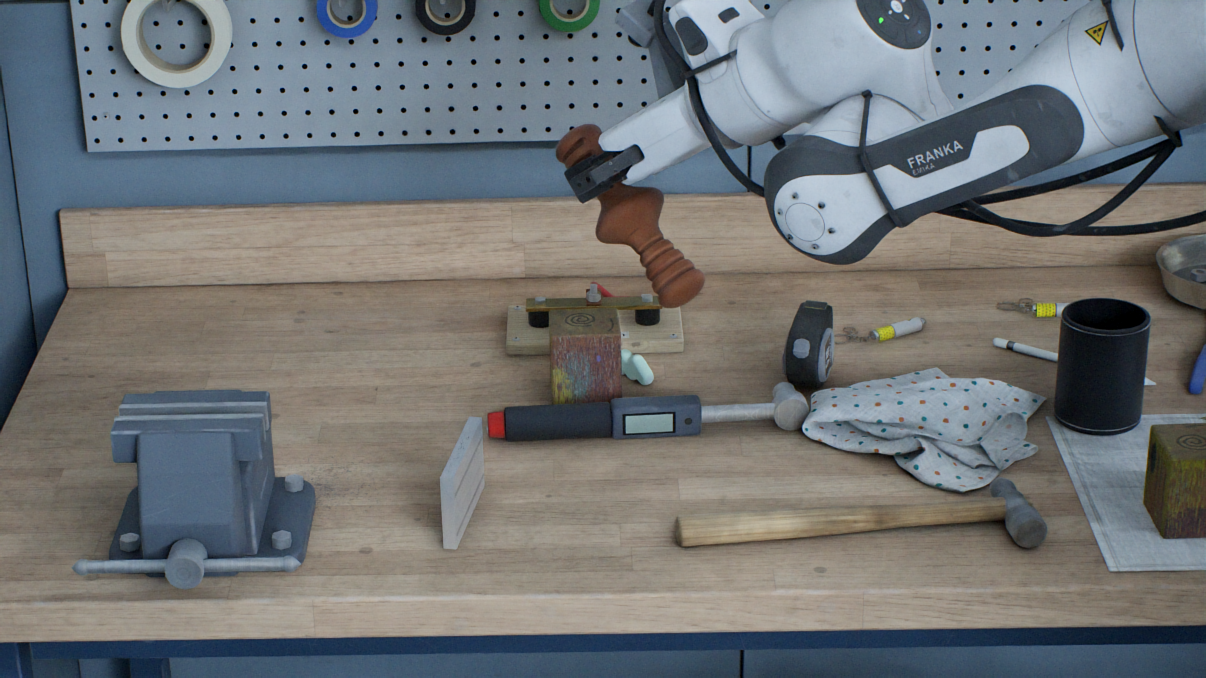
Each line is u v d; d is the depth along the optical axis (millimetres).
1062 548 2008
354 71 2480
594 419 2210
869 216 1712
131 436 1942
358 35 2431
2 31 2500
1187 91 1574
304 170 2557
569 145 2000
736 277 2564
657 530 2064
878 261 2558
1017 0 2420
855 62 1743
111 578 2026
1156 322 2415
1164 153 1646
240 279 2595
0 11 2490
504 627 1987
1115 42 1593
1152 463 2034
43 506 2150
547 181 2552
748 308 2488
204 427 1941
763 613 1972
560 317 2295
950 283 2526
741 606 1969
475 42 2461
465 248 2569
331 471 2189
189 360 2425
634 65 2466
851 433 2211
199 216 2564
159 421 1955
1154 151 1654
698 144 1874
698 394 2306
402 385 2351
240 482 1974
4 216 2534
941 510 2035
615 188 1994
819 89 1775
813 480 2136
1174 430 2024
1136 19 1583
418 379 2362
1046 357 2340
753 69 1804
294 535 2049
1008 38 2438
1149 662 2794
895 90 1764
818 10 1747
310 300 2553
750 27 1822
